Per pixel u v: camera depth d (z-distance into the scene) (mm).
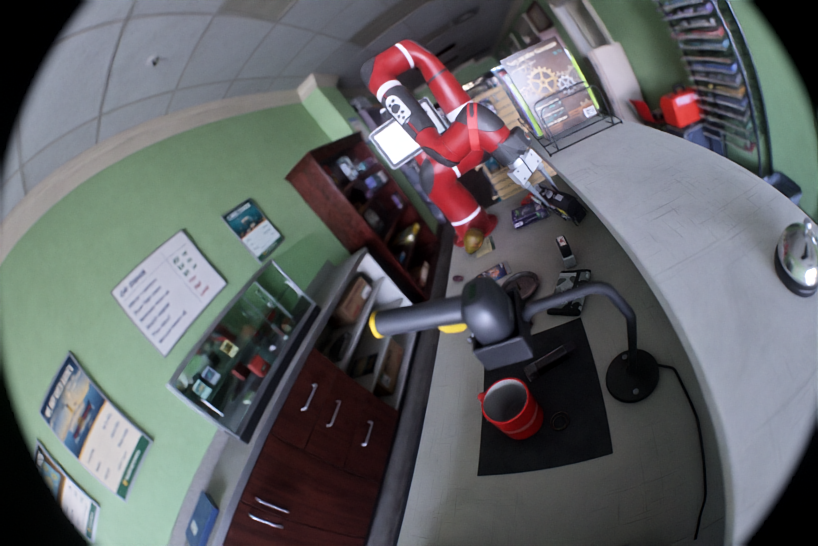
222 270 1368
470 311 256
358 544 857
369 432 1301
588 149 545
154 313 899
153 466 540
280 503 736
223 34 867
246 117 1873
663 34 892
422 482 400
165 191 1114
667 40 902
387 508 1124
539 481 291
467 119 555
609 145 492
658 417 237
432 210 3922
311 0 1118
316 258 2106
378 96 694
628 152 419
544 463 309
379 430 1408
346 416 1276
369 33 2226
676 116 1093
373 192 2662
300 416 1062
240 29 942
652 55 1257
